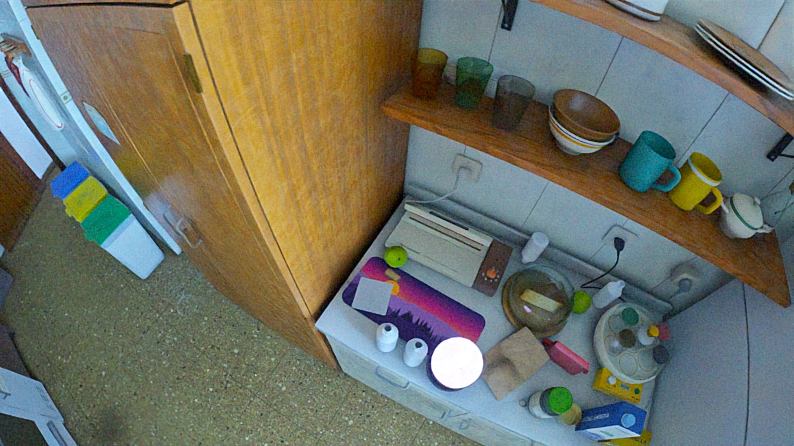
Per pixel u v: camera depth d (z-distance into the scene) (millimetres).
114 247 1530
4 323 1490
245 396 1502
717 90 450
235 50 315
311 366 1625
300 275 716
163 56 288
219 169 421
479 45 677
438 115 640
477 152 907
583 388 776
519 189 922
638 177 525
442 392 778
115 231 1502
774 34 311
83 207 1568
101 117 597
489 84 657
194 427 1373
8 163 1778
